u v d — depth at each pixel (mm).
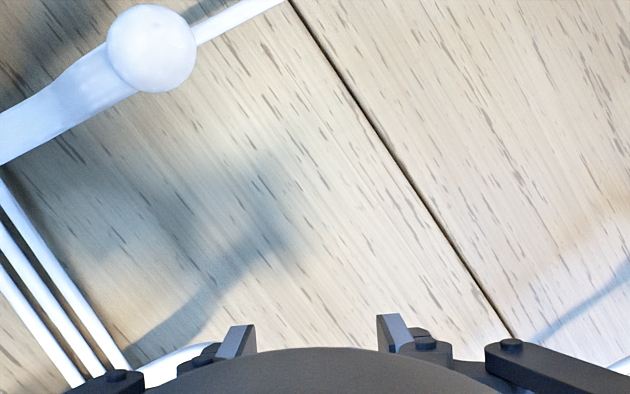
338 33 250
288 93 249
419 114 266
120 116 232
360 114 259
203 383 63
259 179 251
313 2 245
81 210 234
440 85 266
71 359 242
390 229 271
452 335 289
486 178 280
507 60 273
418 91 264
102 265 240
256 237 255
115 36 143
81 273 238
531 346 151
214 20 210
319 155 256
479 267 287
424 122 267
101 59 157
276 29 243
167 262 246
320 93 252
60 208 232
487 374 149
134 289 245
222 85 241
